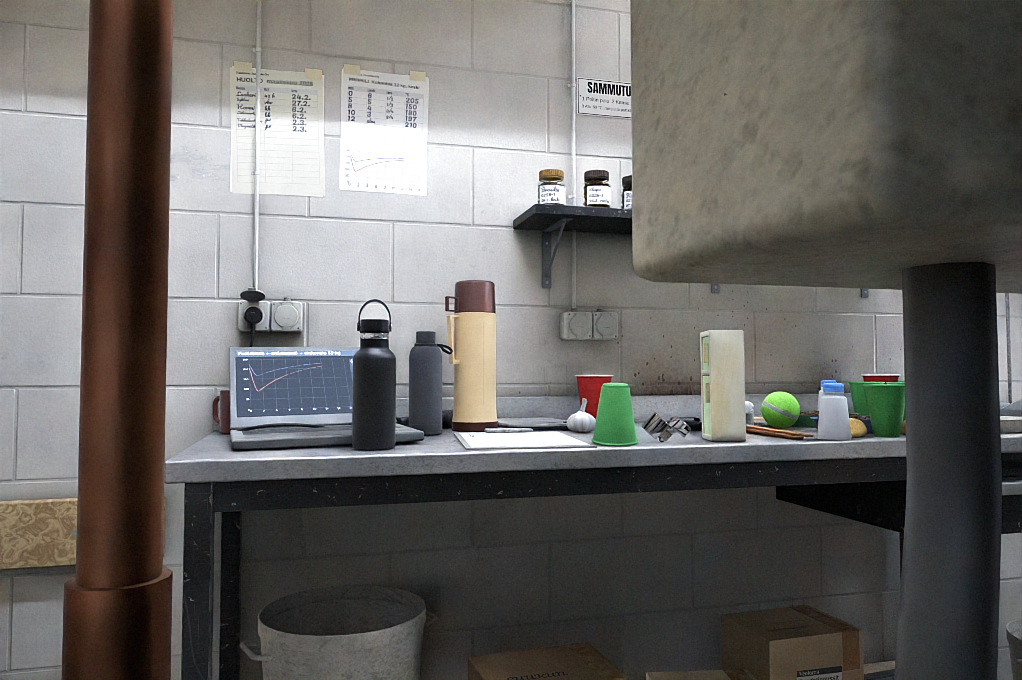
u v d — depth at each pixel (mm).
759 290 2106
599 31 2013
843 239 161
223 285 1739
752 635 1775
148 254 116
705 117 192
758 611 1926
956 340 194
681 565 2007
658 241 218
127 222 115
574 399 1922
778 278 228
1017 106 143
